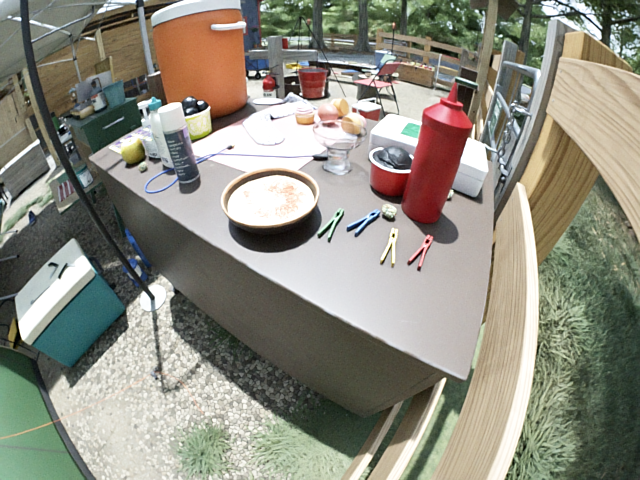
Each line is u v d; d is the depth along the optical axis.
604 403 0.523
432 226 0.417
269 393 0.993
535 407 0.687
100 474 0.576
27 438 0.373
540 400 0.732
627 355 0.643
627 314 0.876
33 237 1.701
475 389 0.288
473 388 0.296
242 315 0.617
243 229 0.390
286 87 3.622
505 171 0.588
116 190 0.692
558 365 0.832
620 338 0.772
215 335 1.182
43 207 2.080
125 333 1.148
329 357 0.457
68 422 0.714
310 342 0.458
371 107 2.739
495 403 0.214
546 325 1.026
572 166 0.315
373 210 0.446
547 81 0.324
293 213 0.399
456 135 0.297
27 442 0.354
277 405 0.956
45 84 2.054
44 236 1.705
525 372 0.199
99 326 1.081
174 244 0.590
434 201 0.385
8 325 1.000
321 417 0.913
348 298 0.326
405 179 0.445
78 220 1.845
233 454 0.792
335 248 0.386
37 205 2.113
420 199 0.394
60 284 0.863
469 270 0.349
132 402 0.891
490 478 0.127
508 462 0.133
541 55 17.967
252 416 0.918
